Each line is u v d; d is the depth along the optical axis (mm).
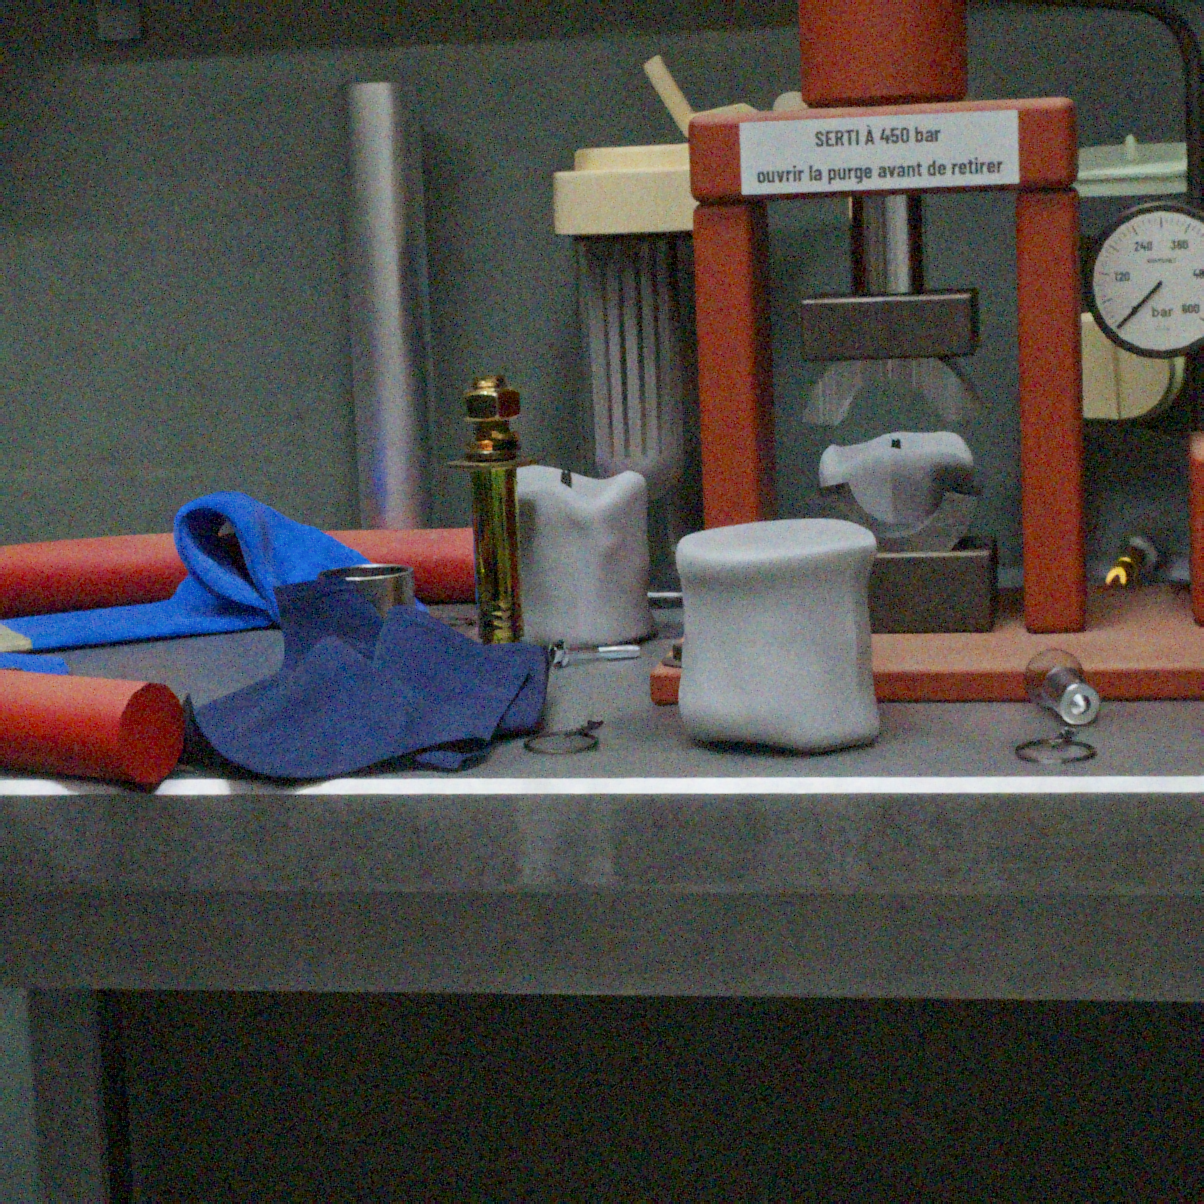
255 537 1363
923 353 1168
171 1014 1591
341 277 1512
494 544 1223
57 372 1549
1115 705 1092
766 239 1218
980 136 1140
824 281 1465
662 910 1053
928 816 981
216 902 1085
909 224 1174
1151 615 1204
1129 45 1420
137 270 1533
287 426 1530
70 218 1535
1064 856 974
